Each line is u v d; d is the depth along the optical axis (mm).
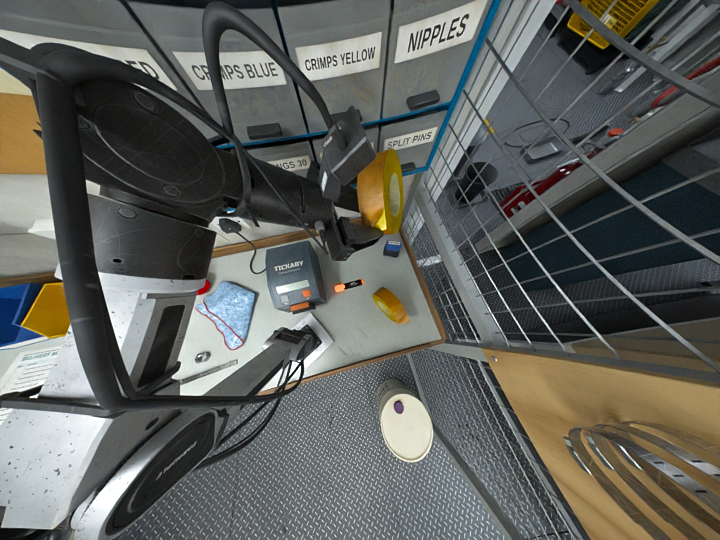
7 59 94
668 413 206
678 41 2015
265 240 659
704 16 1939
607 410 243
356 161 155
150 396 137
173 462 164
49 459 130
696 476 210
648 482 241
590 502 308
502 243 1571
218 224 523
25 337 604
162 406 139
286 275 511
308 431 1219
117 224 115
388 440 916
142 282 123
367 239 228
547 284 1357
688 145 862
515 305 1484
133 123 110
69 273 83
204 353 560
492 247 1609
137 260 120
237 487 1151
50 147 86
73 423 131
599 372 236
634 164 934
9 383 570
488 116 2252
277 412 1258
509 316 1455
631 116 2093
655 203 937
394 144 297
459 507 1109
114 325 129
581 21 2377
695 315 1232
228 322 585
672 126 786
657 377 202
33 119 327
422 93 247
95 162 106
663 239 941
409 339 578
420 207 596
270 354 358
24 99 311
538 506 1121
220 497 1143
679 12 2228
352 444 1193
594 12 2382
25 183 410
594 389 246
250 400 192
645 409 217
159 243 124
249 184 142
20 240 517
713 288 198
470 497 1121
